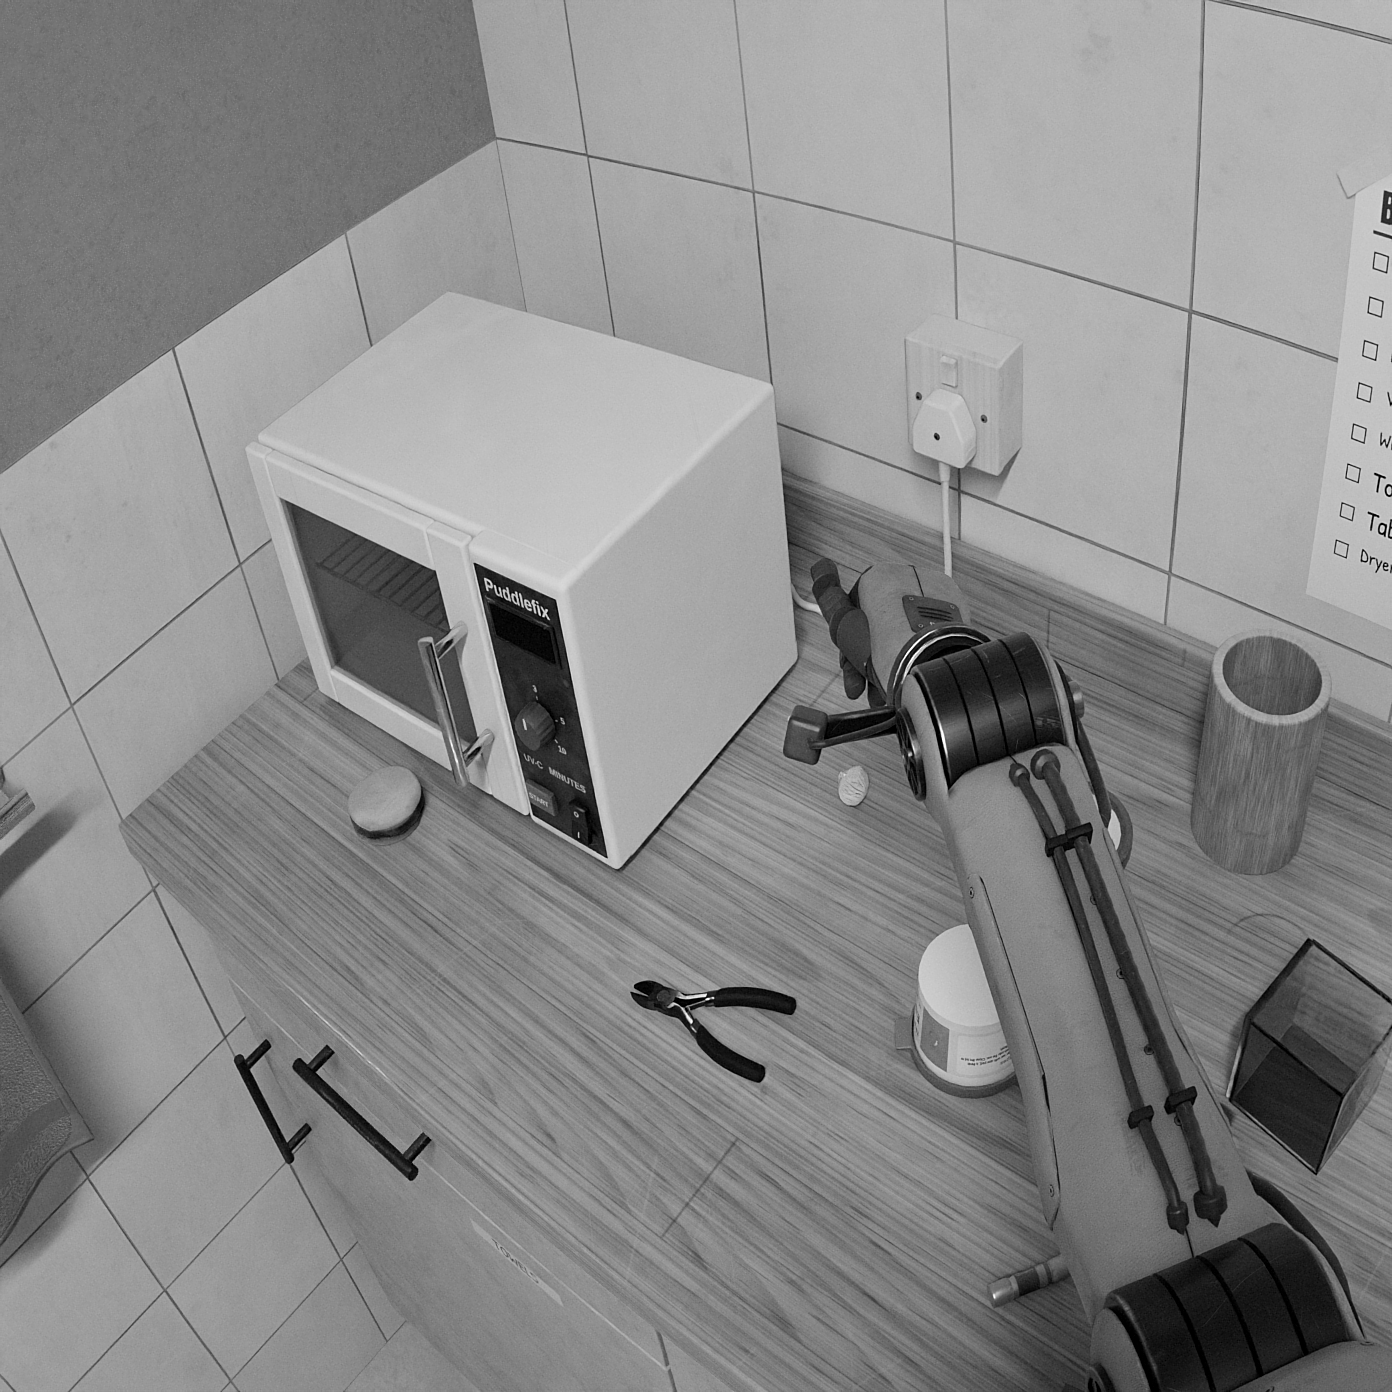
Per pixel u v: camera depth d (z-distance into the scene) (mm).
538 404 1042
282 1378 1597
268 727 1222
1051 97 898
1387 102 732
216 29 1030
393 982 1000
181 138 1039
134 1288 1354
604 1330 1031
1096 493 1049
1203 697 1049
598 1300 995
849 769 1051
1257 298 867
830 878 1013
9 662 1054
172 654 1191
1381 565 895
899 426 1157
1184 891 953
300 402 1107
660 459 965
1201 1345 404
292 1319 1582
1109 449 1019
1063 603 1104
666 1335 811
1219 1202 451
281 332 1184
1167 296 916
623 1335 1004
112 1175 1291
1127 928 538
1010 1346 745
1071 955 527
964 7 905
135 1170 1315
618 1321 990
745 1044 922
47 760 1111
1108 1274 459
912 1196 824
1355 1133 794
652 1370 1003
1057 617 1116
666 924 1005
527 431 1017
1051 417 1042
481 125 1292
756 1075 892
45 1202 1227
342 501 1011
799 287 1152
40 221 962
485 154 1308
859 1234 812
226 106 1063
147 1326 1384
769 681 1132
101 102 970
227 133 1073
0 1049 1063
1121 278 935
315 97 1131
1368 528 889
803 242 1123
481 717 1040
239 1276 1485
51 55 922
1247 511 958
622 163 1216
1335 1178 776
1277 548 955
